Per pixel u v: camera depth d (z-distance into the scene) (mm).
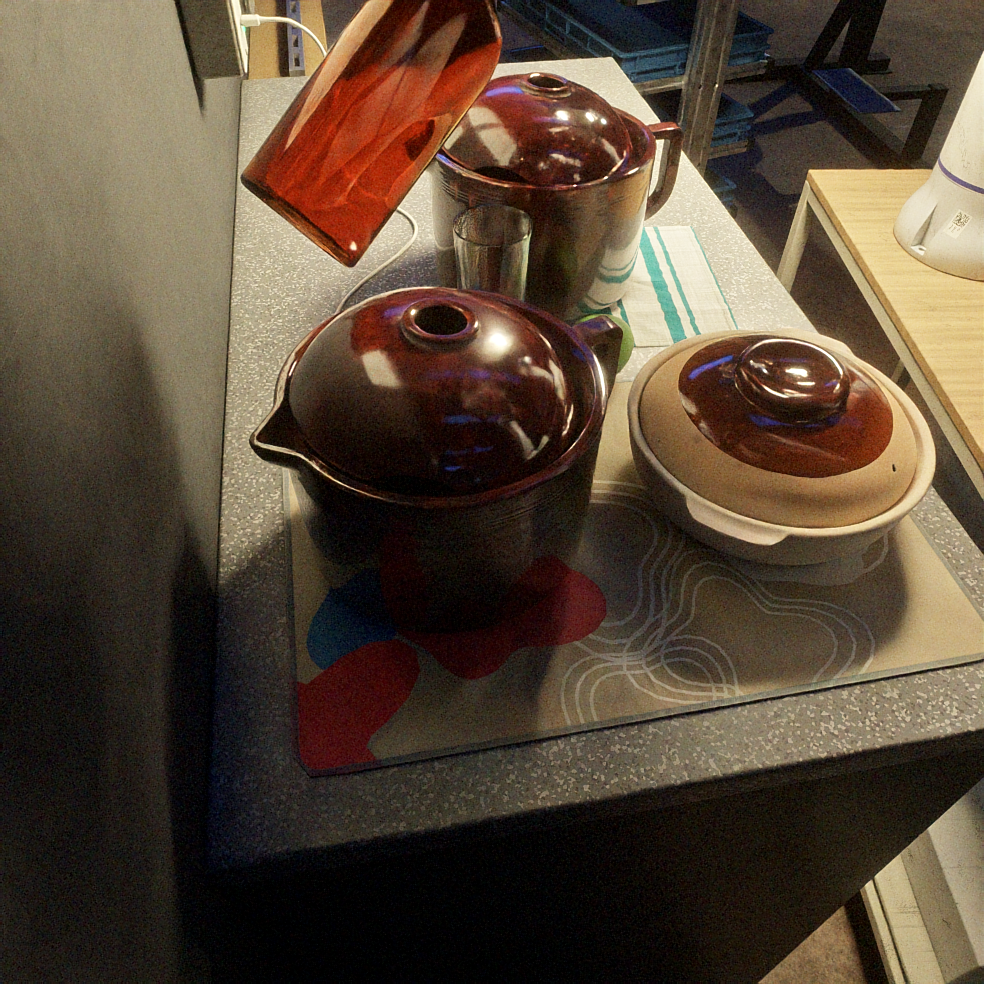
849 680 535
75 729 308
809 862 680
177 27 720
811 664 542
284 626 562
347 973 674
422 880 539
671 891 668
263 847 463
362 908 559
